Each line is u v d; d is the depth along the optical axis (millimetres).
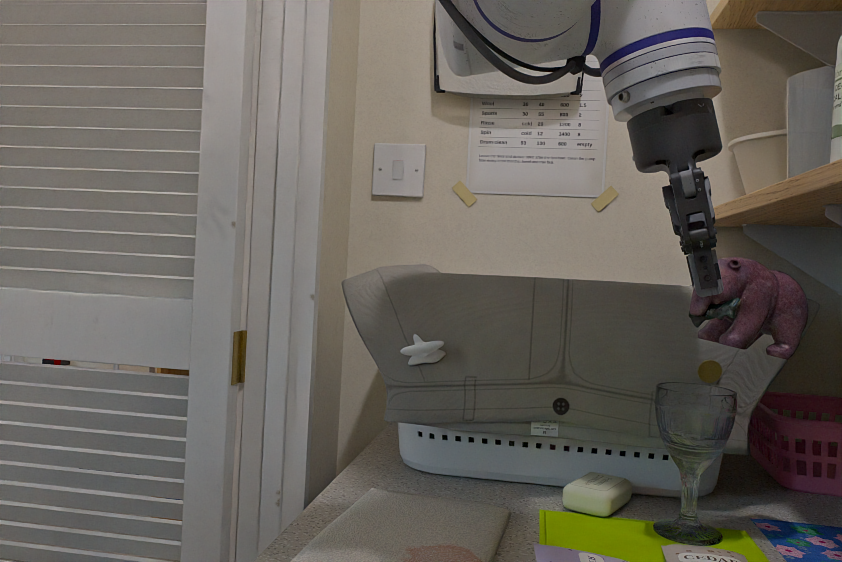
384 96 1204
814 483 864
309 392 1053
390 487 806
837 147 635
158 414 1074
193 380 1038
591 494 738
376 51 1205
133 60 1064
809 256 1032
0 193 1094
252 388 1066
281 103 1042
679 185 594
